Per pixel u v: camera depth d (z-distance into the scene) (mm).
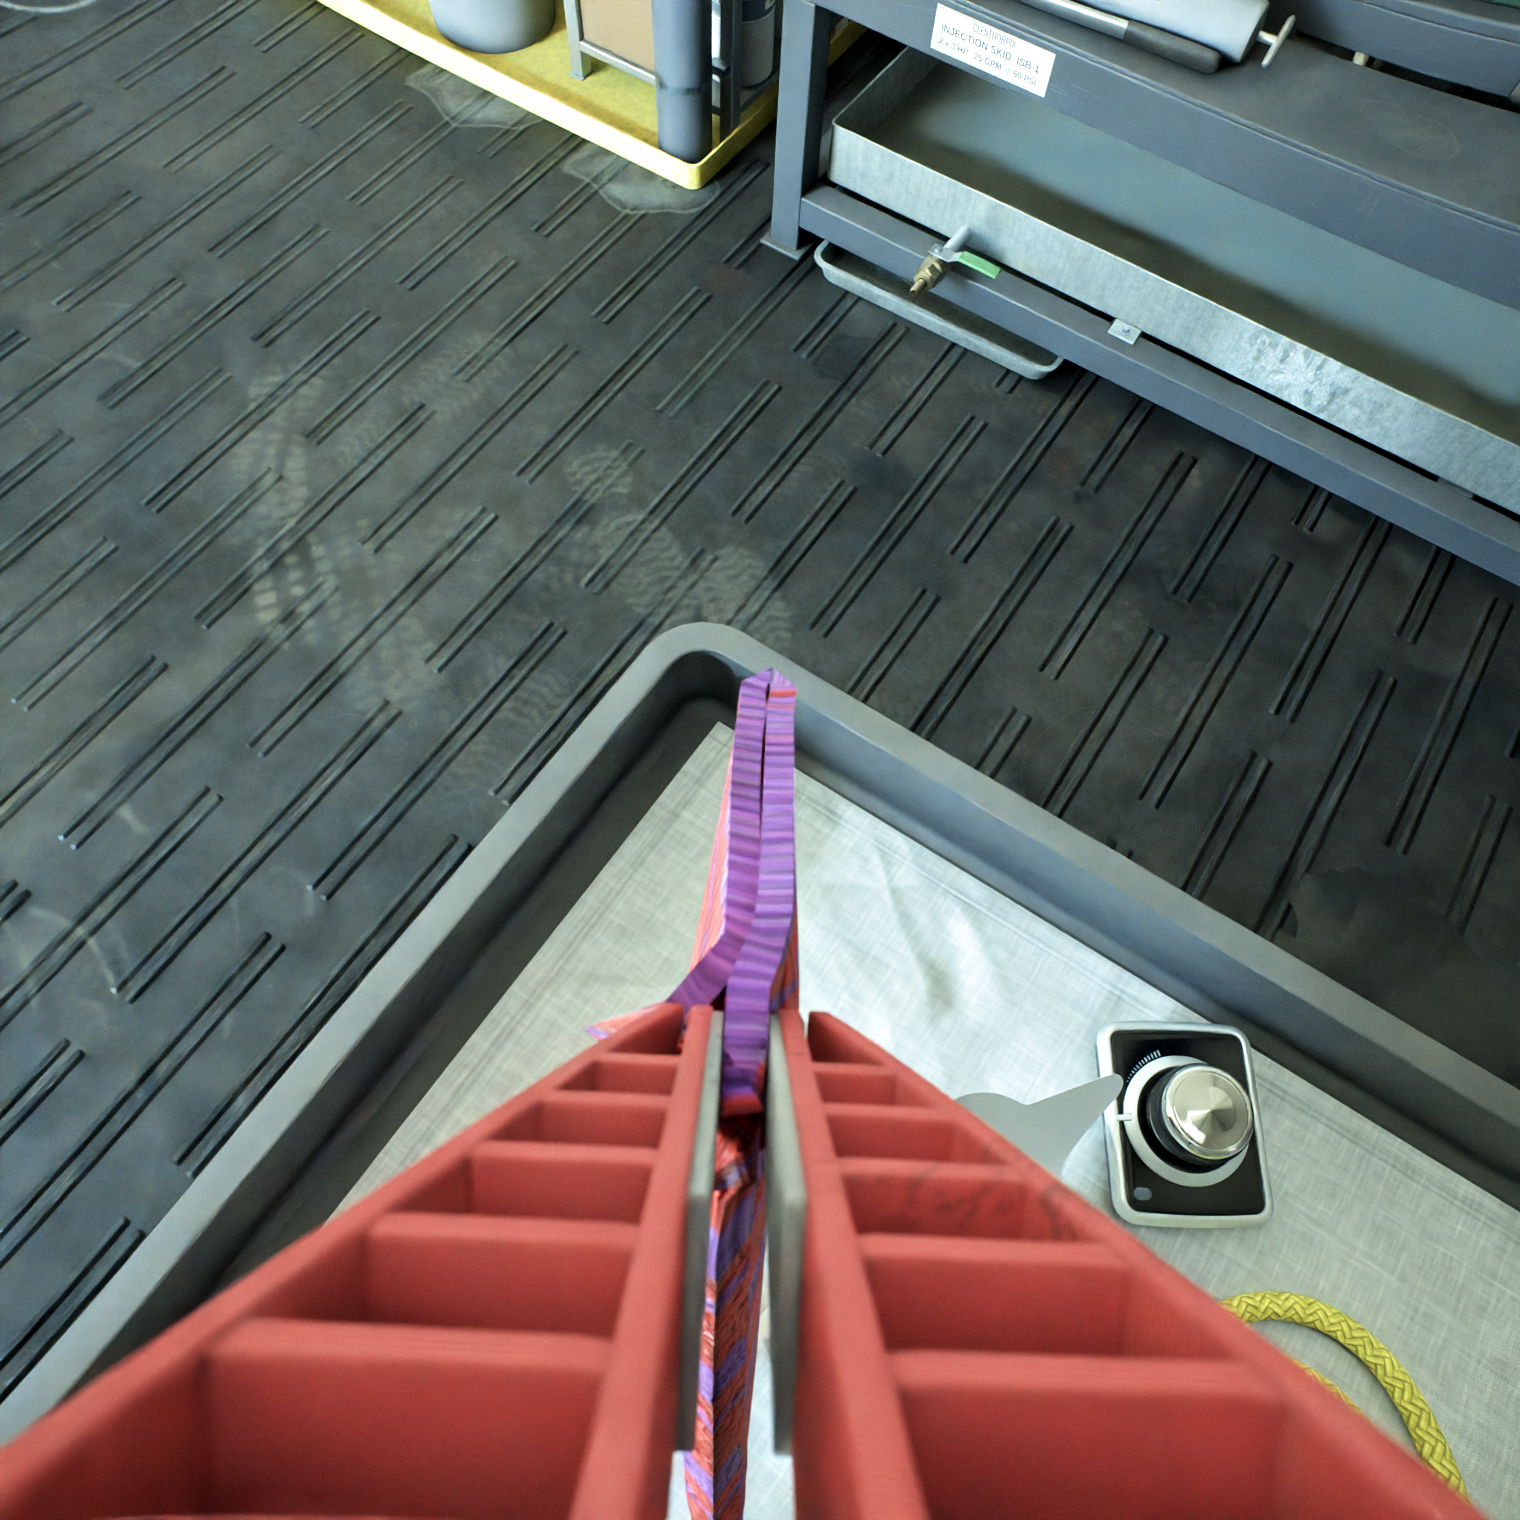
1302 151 1228
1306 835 1370
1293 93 1257
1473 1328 408
